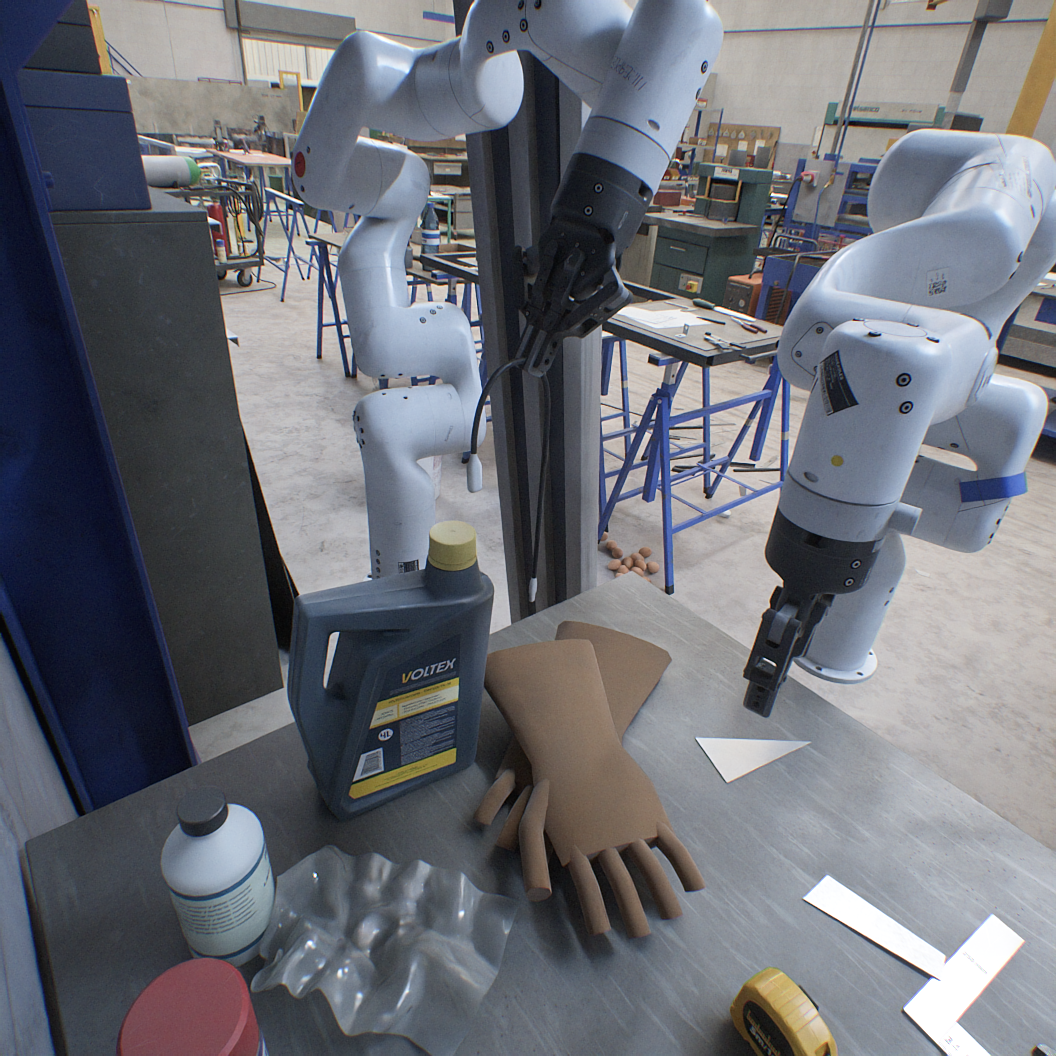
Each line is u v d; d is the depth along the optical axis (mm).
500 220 969
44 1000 554
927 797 776
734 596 2644
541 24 530
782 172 13698
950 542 789
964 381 441
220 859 518
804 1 12707
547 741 737
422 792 735
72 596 1360
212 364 1529
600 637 913
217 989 380
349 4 18835
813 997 586
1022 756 2041
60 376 1184
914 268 551
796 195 7294
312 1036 536
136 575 1328
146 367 1448
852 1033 565
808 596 486
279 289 6355
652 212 6236
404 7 19731
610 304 556
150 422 1501
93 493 1301
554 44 540
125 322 1388
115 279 1345
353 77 679
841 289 530
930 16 11282
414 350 871
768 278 5006
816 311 492
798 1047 498
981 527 761
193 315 1461
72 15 1195
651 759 795
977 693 2266
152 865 645
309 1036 536
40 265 1100
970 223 522
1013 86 10705
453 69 662
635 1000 575
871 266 544
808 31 12797
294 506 2994
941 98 11477
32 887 672
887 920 646
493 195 969
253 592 1856
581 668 826
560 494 1141
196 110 11681
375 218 868
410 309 871
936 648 2455
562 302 572
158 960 575
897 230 532
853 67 5045
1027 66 10509
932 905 665
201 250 1416
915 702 2208
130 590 1429
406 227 869
